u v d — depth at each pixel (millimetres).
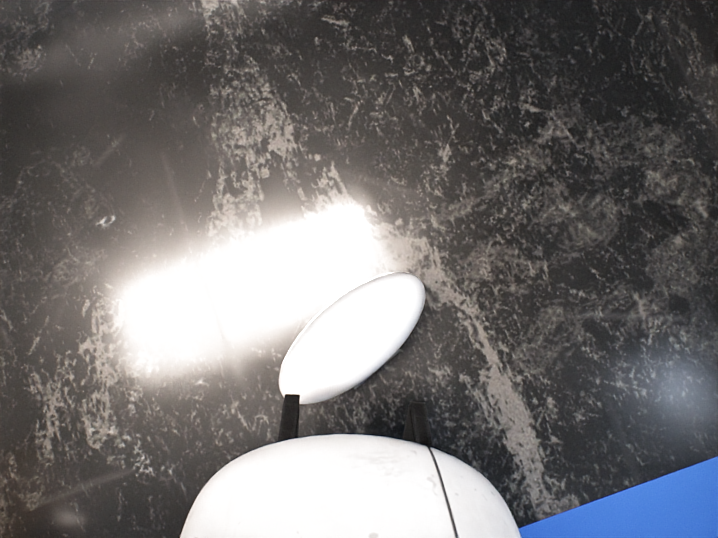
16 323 215
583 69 214
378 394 207
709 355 204
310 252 213
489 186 212
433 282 210
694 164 210
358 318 162
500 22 217
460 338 208
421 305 173
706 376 203
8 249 218
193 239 215
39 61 224
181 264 215
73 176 219
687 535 199
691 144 210
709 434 201
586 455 203
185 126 219
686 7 215
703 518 199
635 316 206
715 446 201
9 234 219
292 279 212
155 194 217
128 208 217
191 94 220
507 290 209
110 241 217
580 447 203
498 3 218
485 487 115
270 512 98
